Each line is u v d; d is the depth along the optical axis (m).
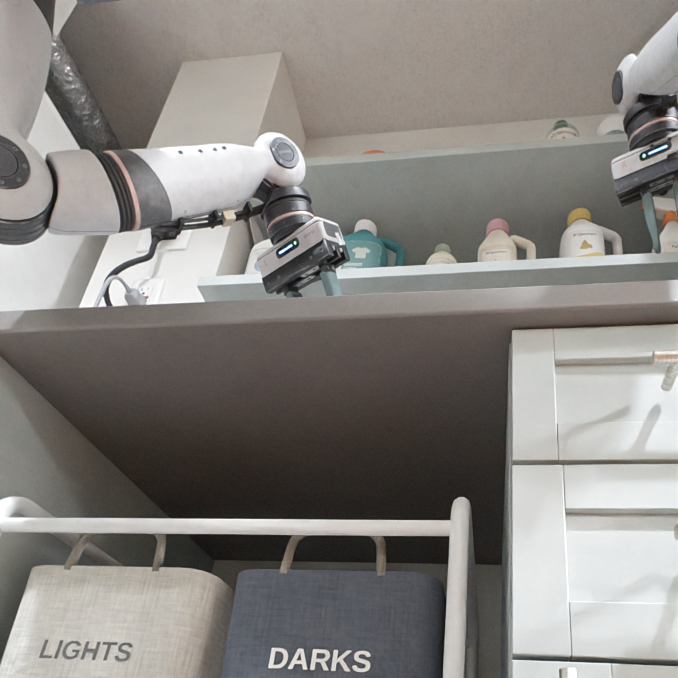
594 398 0.531
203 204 0.683
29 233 0.598
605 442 0.501
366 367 0.635
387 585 0.571
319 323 0.582
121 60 1.594
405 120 1.682
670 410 0.516
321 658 0.549
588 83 1.568
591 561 0.465
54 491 0.740
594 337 0.551
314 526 0.573
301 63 1.571
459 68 1.557
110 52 1.579
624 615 0.435
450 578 0.529
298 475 0.847
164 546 0.622
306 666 0.545
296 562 1.143
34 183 0.563
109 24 1.522
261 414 0.723
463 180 1.243
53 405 0.735
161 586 0.600
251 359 0.636
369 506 0.917
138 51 1.572
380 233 1.368
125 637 0.581
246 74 1.519
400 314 0.567
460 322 0.569
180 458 0.828
